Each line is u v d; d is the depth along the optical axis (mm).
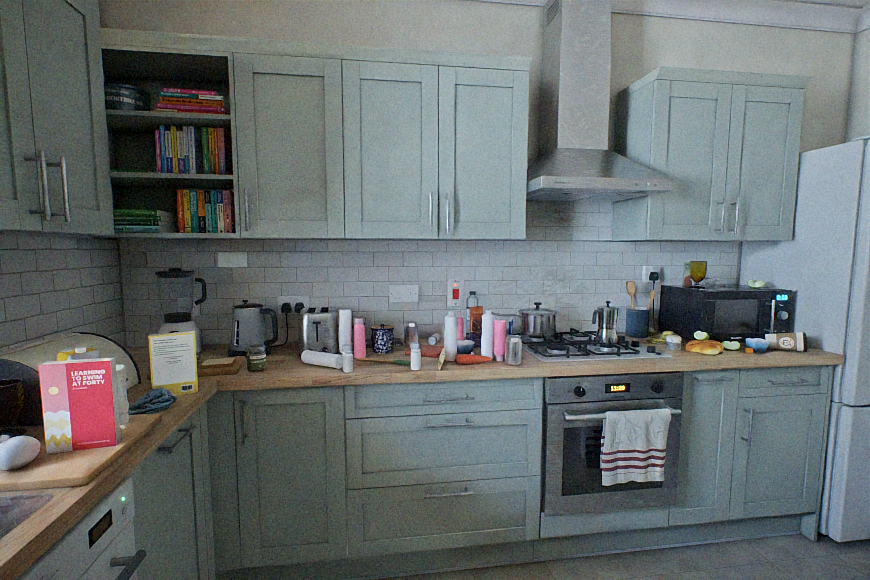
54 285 1624
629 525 1916
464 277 2280
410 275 2238
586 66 2023
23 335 1474
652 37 2307
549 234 2324
